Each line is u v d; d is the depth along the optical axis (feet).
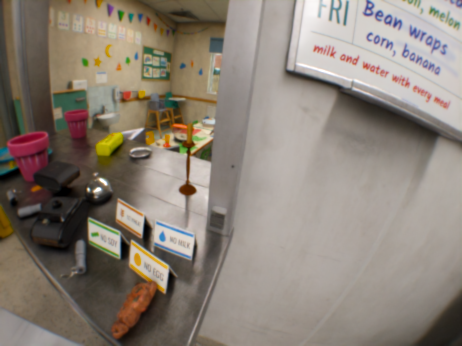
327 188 1.150
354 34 0.772
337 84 0.888
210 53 13.232
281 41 0.934
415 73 0.718
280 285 1.560
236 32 0.857
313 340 1.815
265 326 1.889
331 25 0.795
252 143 1.187
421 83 0.721
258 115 1.118
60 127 4.717
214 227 1.322
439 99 0.702
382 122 0.911
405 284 1.217
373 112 0.912
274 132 1.127
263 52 0.982
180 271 0.977
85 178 1.539
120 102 9.799
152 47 11.232
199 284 0.929
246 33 0.848
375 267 1.244
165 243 1.085
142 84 11.469
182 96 15.215
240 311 1.877
